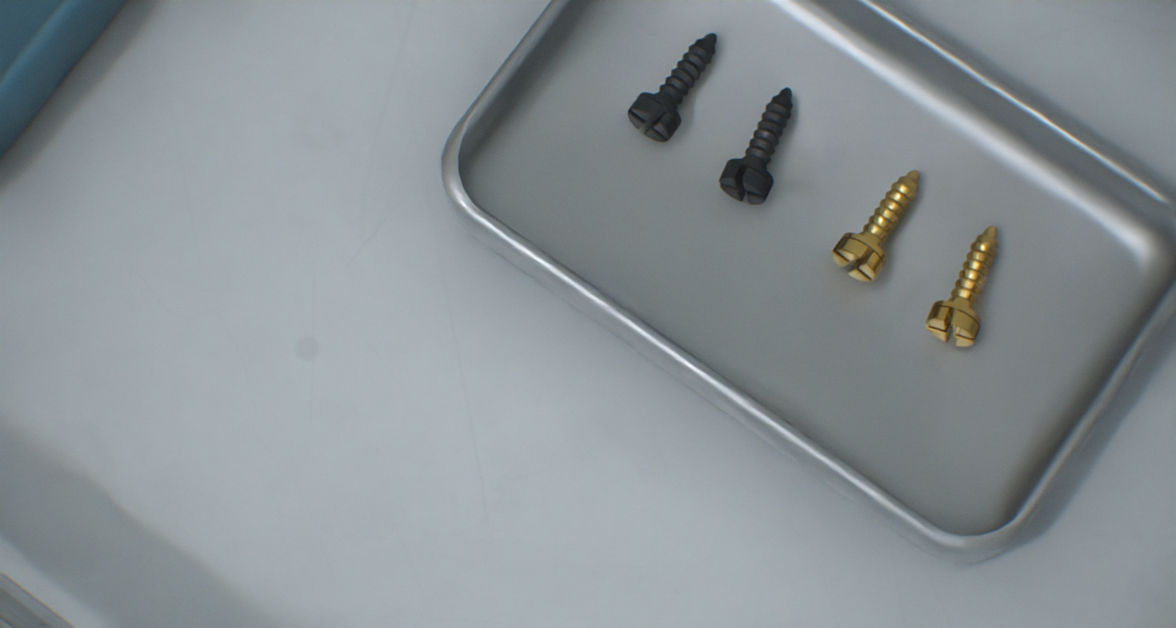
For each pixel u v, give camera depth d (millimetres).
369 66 474
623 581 451
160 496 455
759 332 459
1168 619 449
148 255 465
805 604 450
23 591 399
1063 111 472
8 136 462
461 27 476
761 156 459
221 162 469
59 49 459
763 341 458
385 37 475
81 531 453
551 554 452
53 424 458
